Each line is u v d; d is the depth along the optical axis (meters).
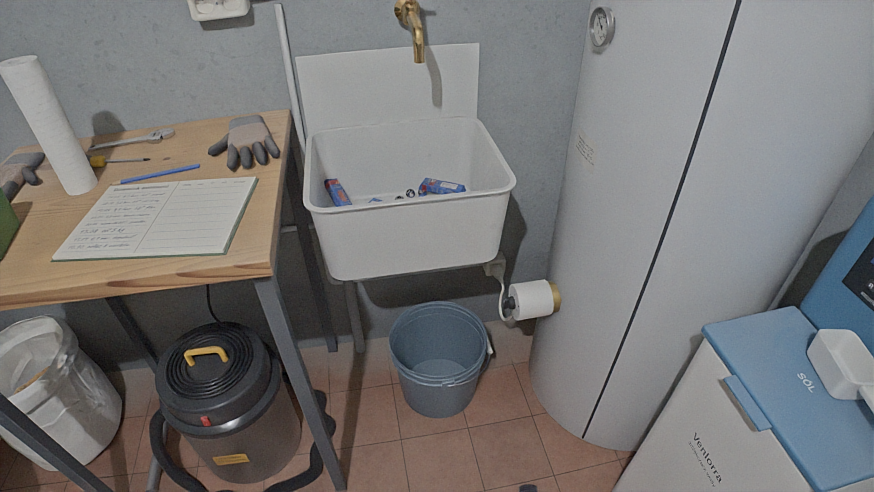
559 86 1.183
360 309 1.560
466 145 1.213
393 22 1.007
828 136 0.655
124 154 0.936
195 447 1.127
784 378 0.700
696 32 0.630
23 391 1.031
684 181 0.763
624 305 0.980
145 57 0.938
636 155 0.801
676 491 0.915
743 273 0.839
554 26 1.078
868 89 0.611
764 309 0.965
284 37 0.965
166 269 0.662
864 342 0.694
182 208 0.765
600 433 1.272
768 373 0.708
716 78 0.642
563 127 1.264
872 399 0.609
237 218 0.746
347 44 1.019
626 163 0.825
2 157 0.995
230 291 1.404
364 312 1.572
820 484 0.569
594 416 1.240
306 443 1.360
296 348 0.855
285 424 1.238
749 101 0.642
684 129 0.716
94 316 1.358
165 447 1.328
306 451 1.340
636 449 1.288
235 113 1.065
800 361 0.724
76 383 1.176
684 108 0.699
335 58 1.028
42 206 0.793
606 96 0.815
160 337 1.468
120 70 0.941
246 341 1.161
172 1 0.881
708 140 0.703
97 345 1.436
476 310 1.673
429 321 1.491
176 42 0.934
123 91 0.971
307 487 1.257
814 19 0.550
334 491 1.251
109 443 1.326
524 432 1.392
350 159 1.181
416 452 1.345
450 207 0.933
